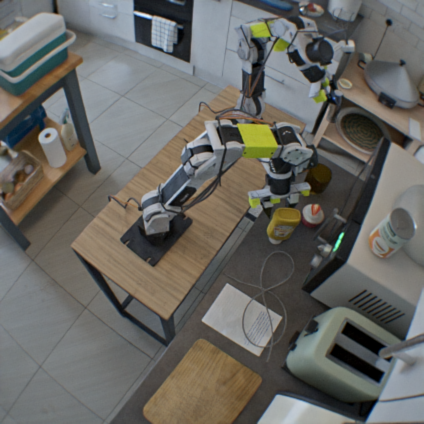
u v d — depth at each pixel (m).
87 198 2.062
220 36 2.206
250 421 0.735
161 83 2.651
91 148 1.961
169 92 2.600
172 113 2.481
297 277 0.949
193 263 0.936
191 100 2.568
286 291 0.925
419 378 0.249
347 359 0.705
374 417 0.278
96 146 2.274
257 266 0.958
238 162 1.126
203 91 2.633
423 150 1.768
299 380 0.798
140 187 1.047
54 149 1.738
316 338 0.690
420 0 1.500
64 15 2.870
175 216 0.995
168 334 1.082
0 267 1.765
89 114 2.427
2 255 1.806
